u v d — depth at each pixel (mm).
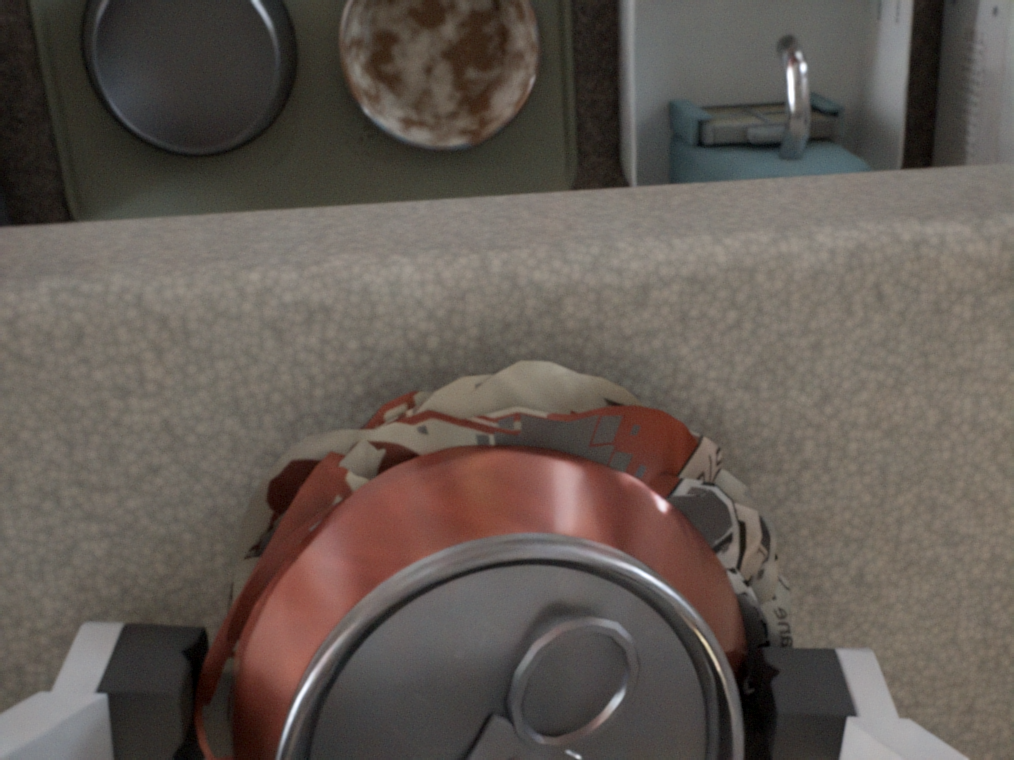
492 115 1050
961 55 1072
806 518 210
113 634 181
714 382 199
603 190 218
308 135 1062
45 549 193
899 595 218
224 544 197
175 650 179
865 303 198
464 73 1056
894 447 208
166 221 208
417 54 1045
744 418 202
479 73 1058
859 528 212
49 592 195
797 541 212
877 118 1087
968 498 214
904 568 217
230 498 194
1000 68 1016
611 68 1082
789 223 198
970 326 202
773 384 201
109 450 189
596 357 195
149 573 197
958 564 218
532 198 215
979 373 205
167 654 178
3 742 160
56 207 1055
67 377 184
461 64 1053
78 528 192
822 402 203
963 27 1064
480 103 1060
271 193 1074
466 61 1053
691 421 201
